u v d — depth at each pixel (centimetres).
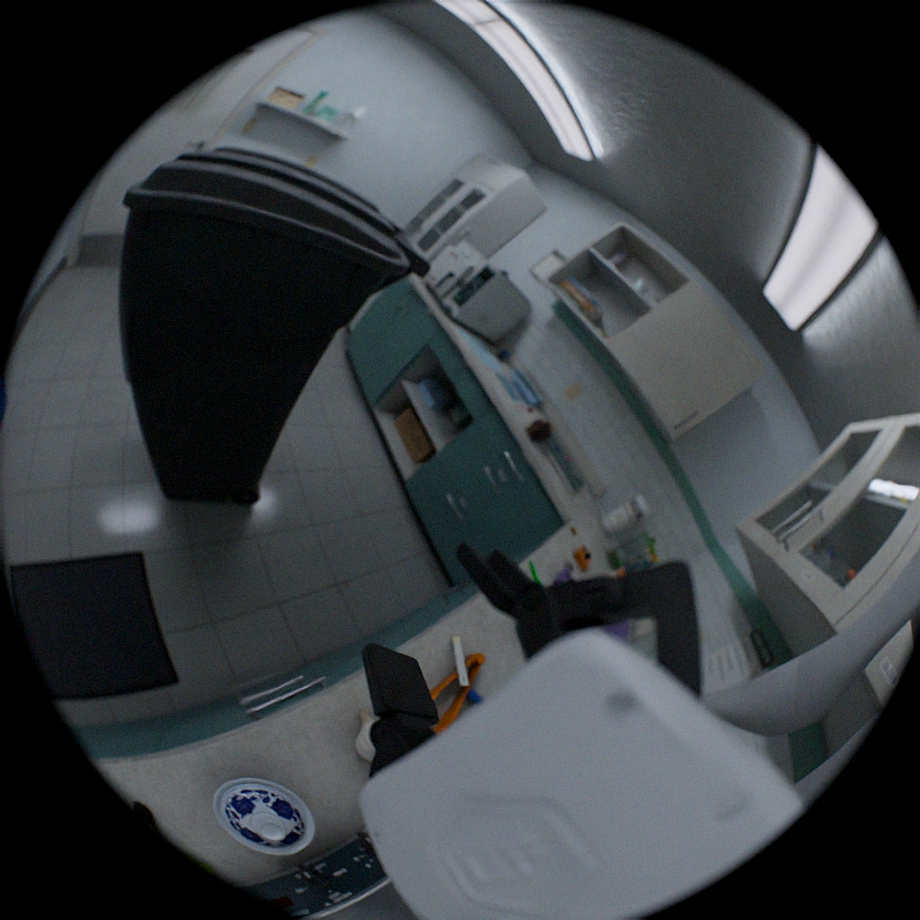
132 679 30.3
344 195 40.5
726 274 96.3
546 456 142.0
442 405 188.6
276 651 83.4
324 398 177.9
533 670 5.5
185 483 74.0
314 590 111.4
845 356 39.2
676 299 111.3
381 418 193.3
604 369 165.7
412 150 128.4
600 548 131.4
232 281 33.3
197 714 32.7
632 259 143.8
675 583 6.3
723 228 69.5
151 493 70.3
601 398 168.5
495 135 131.7
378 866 7.7
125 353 28.0
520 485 138.0
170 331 32.6
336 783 18.3
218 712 34.4
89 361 46.6
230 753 12.8
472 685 41.6
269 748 16.6
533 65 35.7
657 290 139.0
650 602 6.5
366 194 151.9
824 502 35.4
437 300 165.6
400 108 87.4
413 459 193.6
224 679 61.0
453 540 160.9
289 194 26.8
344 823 14.2
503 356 187.7
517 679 5.5
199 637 62.8
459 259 146.1
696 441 138.6
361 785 19.8
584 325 153.7
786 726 7.9
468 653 45.4
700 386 111.3
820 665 8.2
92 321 44.9
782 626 39.9
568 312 174.1
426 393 184.2
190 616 64.2
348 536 140.7
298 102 46.6
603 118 59.3
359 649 76.2
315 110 62.8
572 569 93.3
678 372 116.9
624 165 89.2
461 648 43.5
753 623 56.5
